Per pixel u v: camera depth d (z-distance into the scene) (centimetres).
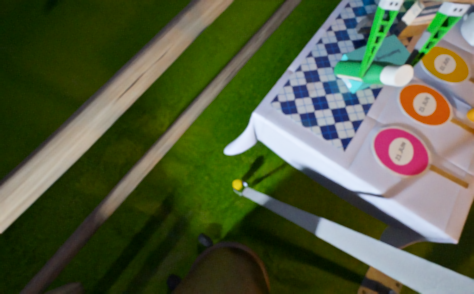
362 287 108.1
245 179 124.5
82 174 122.5
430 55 62.6
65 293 96.1
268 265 110.7
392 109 57.1
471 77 60.6
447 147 54.0
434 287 27.5
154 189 119.7
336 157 52.5
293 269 110.4
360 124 55.4
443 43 64.6
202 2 62.7
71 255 80.2
